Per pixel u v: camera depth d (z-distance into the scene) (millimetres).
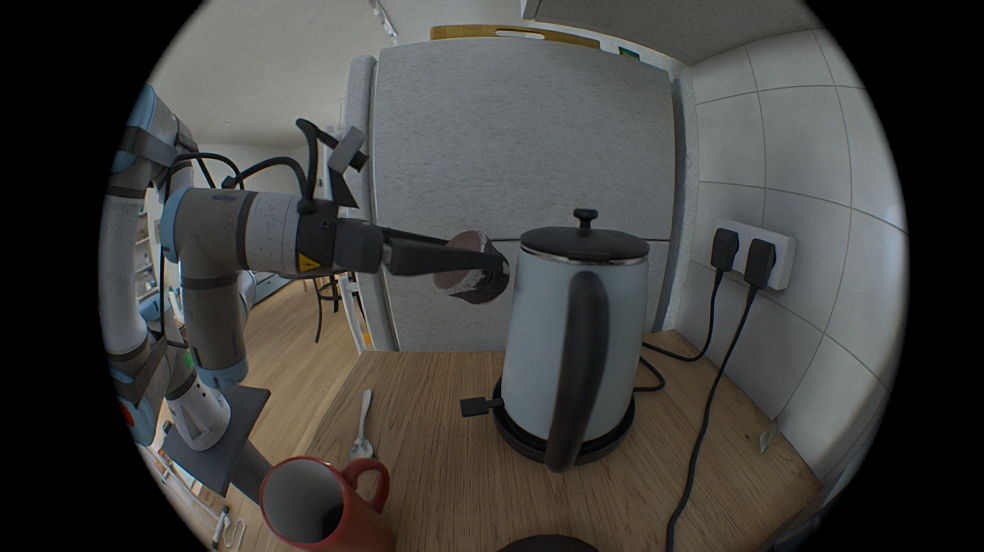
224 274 104
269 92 1443
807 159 113
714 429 197
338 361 1609
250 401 212
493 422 267
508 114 326
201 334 82
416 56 278
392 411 272
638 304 178
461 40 275
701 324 356
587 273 157
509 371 235
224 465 92
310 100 2130
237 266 110
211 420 121
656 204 387
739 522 66
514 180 360
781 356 175
